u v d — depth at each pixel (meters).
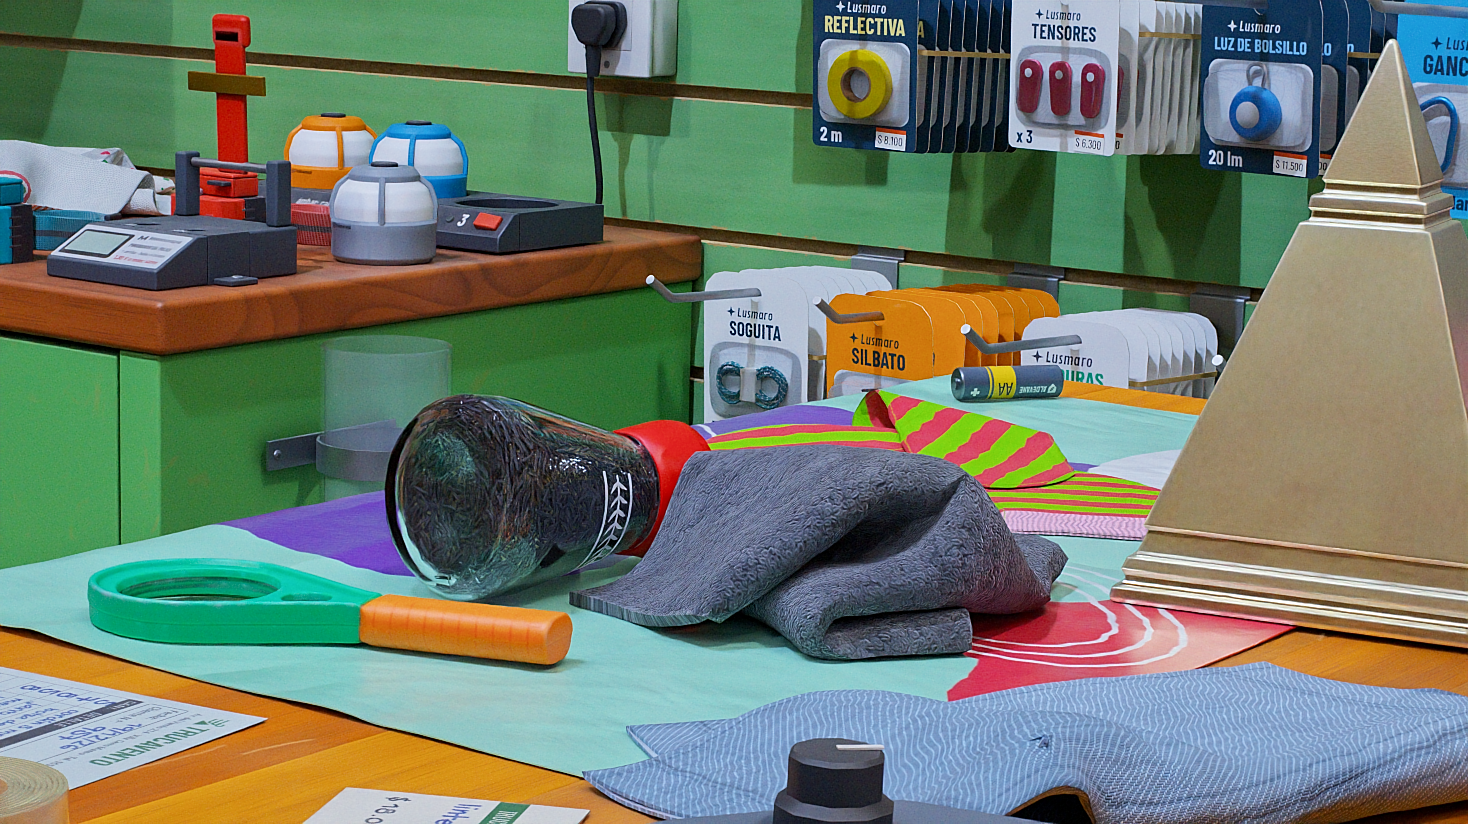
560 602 0.938
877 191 2.053
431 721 0.801
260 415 1.816
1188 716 0.812
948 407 1.205
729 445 1.161
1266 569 0.940
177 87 2.445
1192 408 1.342
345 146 2.127
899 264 2.049
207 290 1.784
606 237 2.112
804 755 0.603
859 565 0.892
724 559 0.892
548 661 0.852
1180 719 0.809
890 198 2.047
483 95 2.252
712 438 1.171
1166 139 1.828
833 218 2.077
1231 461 0.950
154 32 2.453
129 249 1.804
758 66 2.099
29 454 1.821
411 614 0.866
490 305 1.965
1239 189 1.891
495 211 2.007
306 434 1.839
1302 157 1.699
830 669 0.867
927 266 2.037
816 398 1.961
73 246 1.826
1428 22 1.642
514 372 2.002
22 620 0.896
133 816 0.718
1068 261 1.971
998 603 0.904
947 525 0.888
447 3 2.262
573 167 2.209
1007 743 0.693
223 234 1.811
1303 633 0.932
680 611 0.888
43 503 1.819
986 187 2.001
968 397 1.329
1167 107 1.812
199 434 1.777
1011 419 1.291
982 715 0.730
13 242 1.878
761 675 0.859
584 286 2.040
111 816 0.718
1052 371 1.340
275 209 1.849
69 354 1.788
